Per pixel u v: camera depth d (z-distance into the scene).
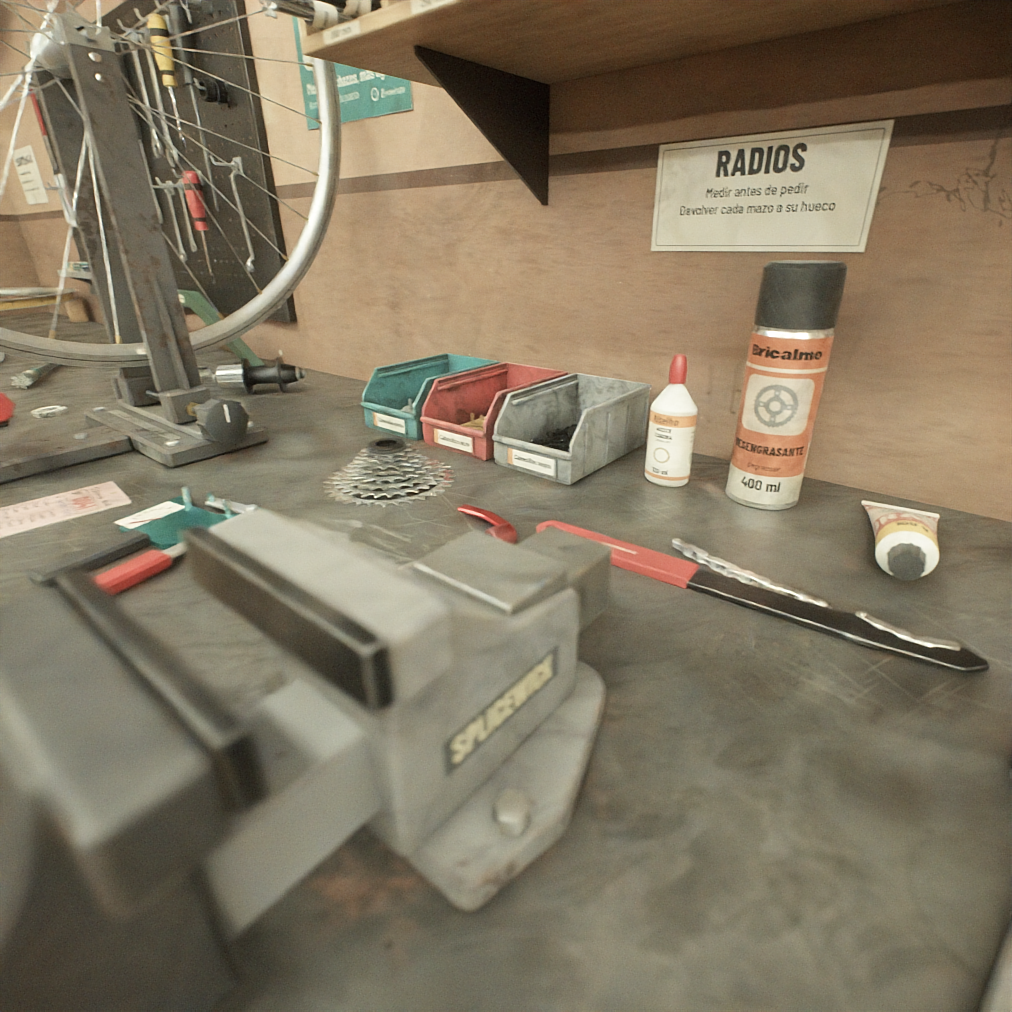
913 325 0.511
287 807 0.181
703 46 0.519
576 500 0.553
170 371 0.676
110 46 0.562
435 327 0.888
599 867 0.232
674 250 0.618
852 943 0.206
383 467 0.567
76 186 0.652
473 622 0.211
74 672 0.142
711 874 0.229
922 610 0.386
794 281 0.450
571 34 0.484
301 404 0.883
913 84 0.459
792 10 0.437
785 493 0.522
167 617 0.388
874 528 0.461
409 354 0.947
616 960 0.202
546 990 0.194
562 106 0.645
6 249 1.986
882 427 0.553
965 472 0.523
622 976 0.198
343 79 0.833
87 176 0.657
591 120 0.630
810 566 0.439
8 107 1.697
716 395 0.645
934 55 0.446
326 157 0.808
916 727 0.295
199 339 0.739
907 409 0.535
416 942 0.208
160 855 0.115
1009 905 0.217
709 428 0.663
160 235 0.632
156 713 0.130
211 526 0.500
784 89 0.512
